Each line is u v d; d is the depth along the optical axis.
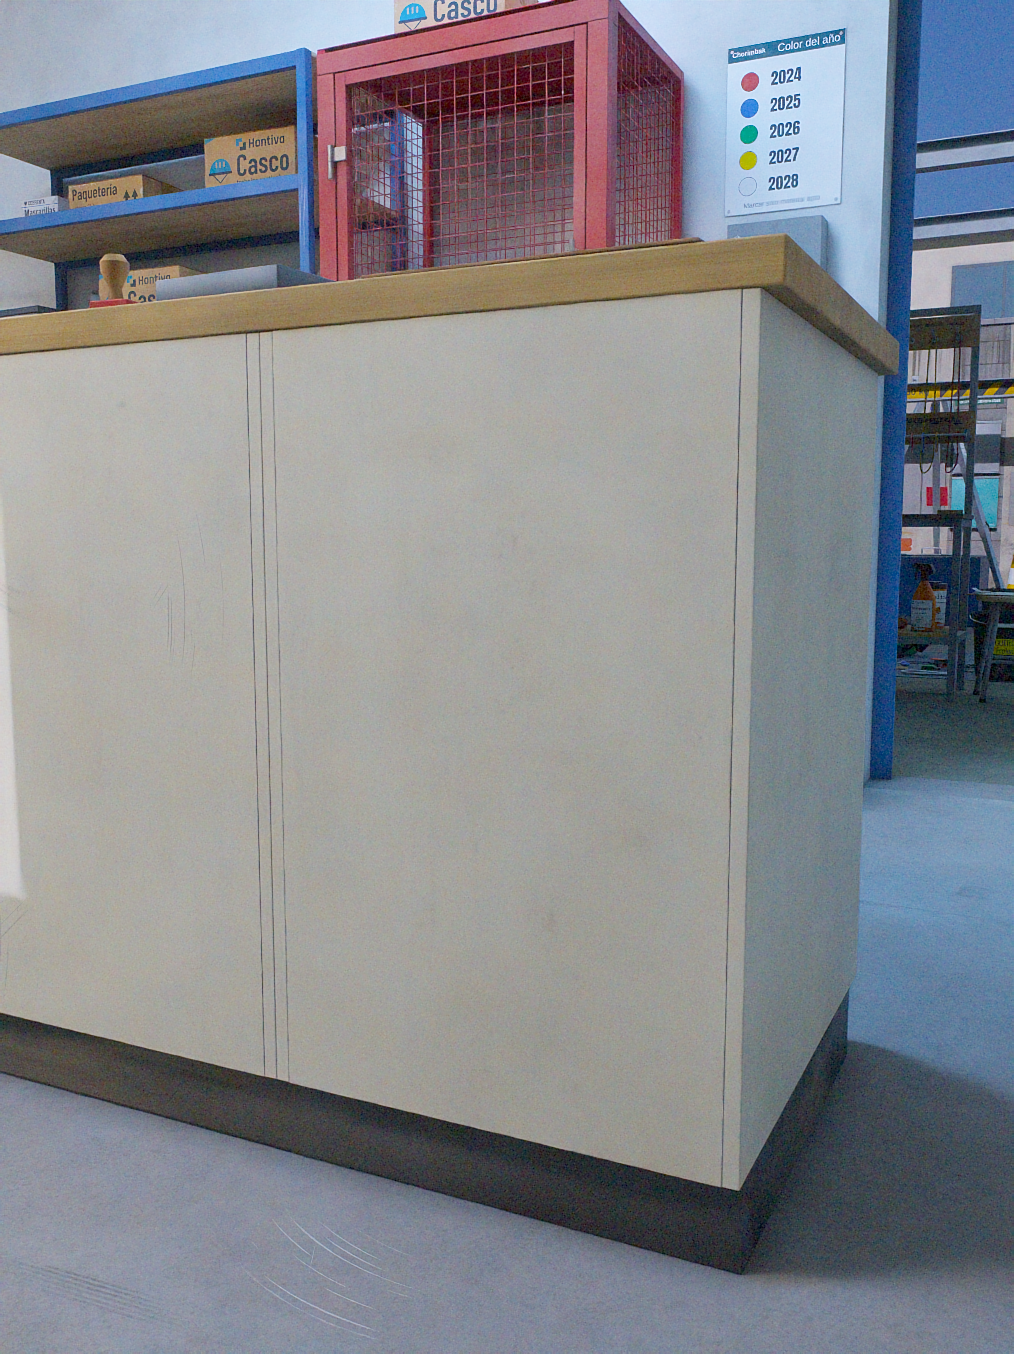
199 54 3.826
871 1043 1.572
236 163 3.427
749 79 3.088
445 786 1.139
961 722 4.247
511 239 3.427
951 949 1.928
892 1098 1.419
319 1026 1.236
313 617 1.185
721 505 0.994
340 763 1.190
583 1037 1.104
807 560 1.169
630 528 1.031
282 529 1.190
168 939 1.315
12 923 1.421
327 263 3.044
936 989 1.759
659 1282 1.070
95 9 3.988
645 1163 1.090
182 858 1.293
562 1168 1.149
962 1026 1.627
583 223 2.739
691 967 1.050
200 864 1.283
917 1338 0.996
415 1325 1.012
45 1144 1.312
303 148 3.099
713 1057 1.050
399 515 1.130
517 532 1.078
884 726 3.254
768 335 0.989
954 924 2.051
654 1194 1.109
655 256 0.994
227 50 3.778
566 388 1.043
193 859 1.287
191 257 3.924
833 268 3.051
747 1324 1.014
